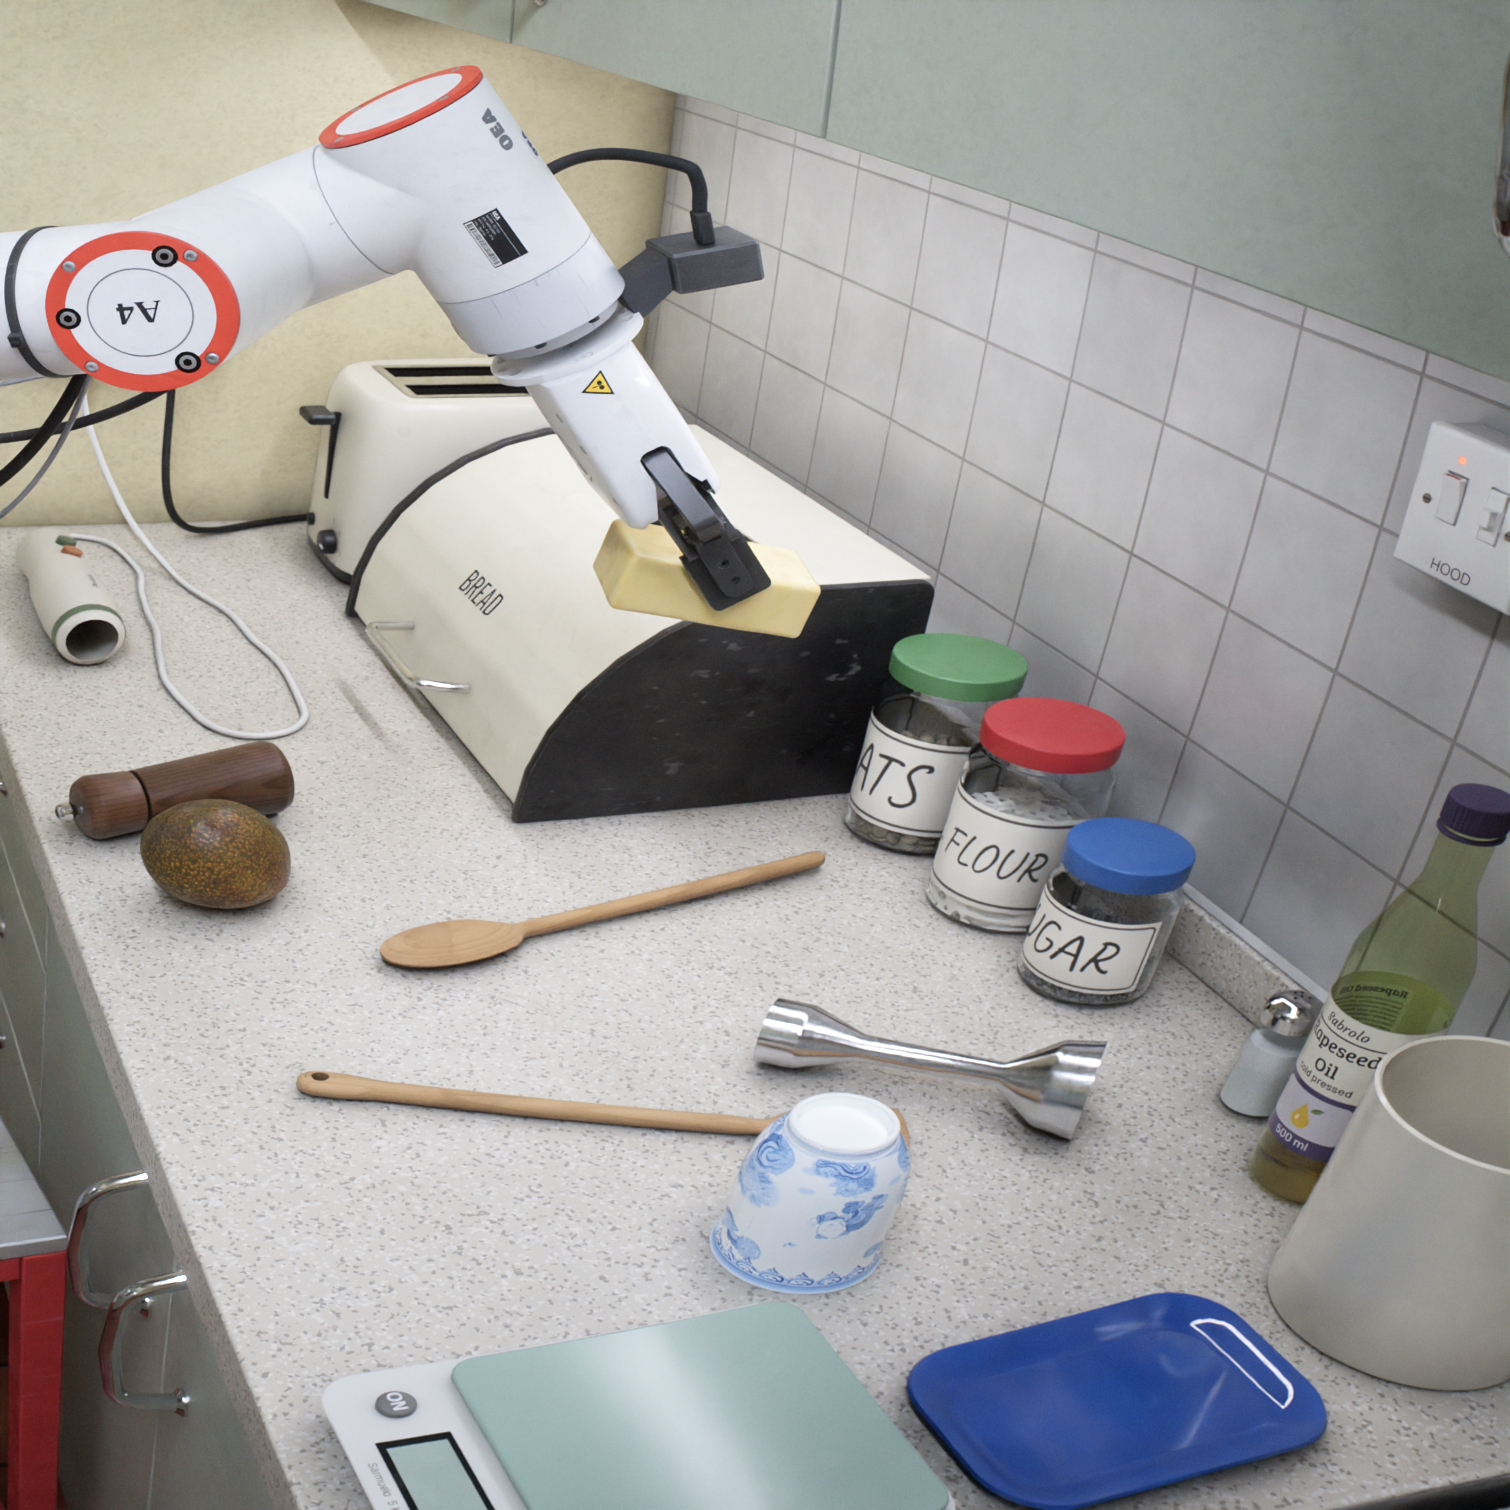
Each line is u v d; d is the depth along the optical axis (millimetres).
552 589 1377
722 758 1298
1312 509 1012
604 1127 956
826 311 1540
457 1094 970
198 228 859
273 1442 729
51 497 1817
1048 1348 755
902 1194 814
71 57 1672
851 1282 819
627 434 936
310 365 1813
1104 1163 902
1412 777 925
